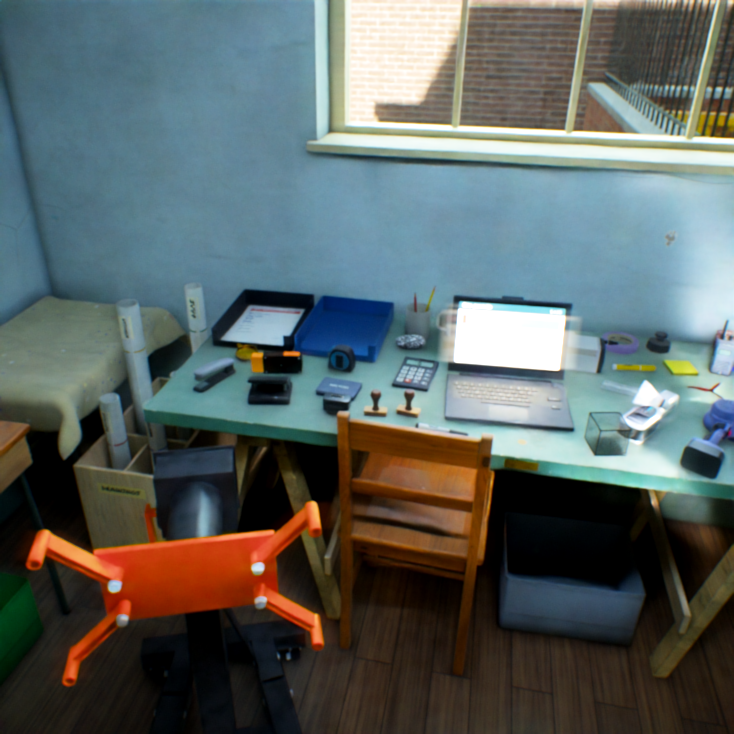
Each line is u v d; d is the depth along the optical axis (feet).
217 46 6.721
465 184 6.868
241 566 3.838
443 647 6.532
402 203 7.092
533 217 6.886
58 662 6.322
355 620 6.803
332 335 6.999
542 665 6.369
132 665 6.305
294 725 5.304
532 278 7.191
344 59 7.061
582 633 6.585
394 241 7.308
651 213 6.636
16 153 7.639
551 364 6.091
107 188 7.703
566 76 24.049
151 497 6.569
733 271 6.738
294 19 6.460
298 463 6.144
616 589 7.185
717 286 6.839
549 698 6.066
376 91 25.589
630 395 6.013
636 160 6.336
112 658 6.369
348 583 6.097
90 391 6.586
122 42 6.891
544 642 6.600
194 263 7.934
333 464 8.865
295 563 7.483
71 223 8.015
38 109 7.420
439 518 6.039
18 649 6.265
